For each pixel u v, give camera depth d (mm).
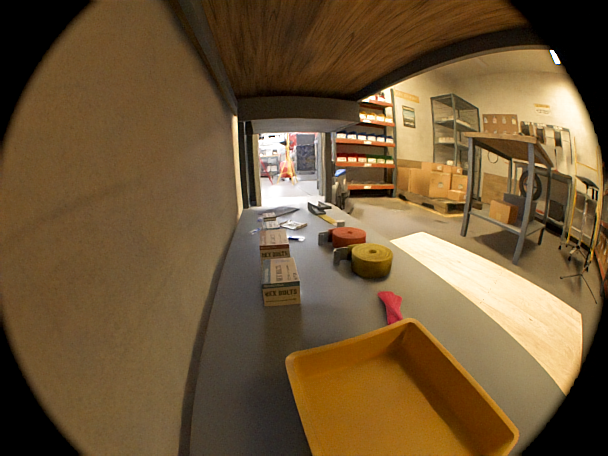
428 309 376
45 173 52
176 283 325
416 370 238
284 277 437
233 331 358
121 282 165
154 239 263
